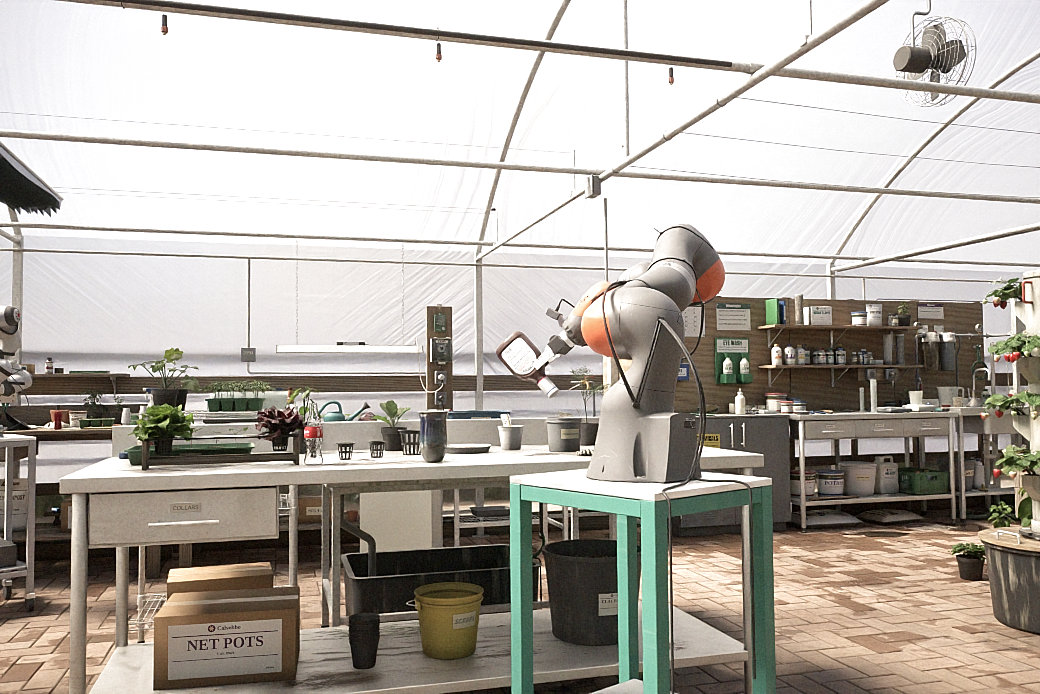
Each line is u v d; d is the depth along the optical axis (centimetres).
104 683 238.1
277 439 241.9
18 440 405.7
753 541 191.9
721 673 312.4
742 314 662.6
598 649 265.1
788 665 320.7
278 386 570.5
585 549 298.6
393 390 591.5
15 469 526.8
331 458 261.9
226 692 230.2
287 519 536.0
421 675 242.5
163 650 232.9
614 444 190.0
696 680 305.3
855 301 691.8
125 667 251.7
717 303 657.0
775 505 611.3
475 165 369.8
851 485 638.3
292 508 331.1
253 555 542.6
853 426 623.4
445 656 256.0
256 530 224.1
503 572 338.8
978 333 724.2
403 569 376.0
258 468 230.7
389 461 248.1
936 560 510.7
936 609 398.7
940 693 290.4
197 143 338.5
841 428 620.5
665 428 185.2
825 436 616.5
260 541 566.8
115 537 214.8
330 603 330.6
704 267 224.3
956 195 439.4
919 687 296.4
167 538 218.1
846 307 689.2
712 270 225.0
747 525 263.7
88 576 485.2
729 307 659.7
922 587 442.0
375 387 588.2
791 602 414.0
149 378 548.8
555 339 258.9
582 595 267.8
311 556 539.6
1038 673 309.7
